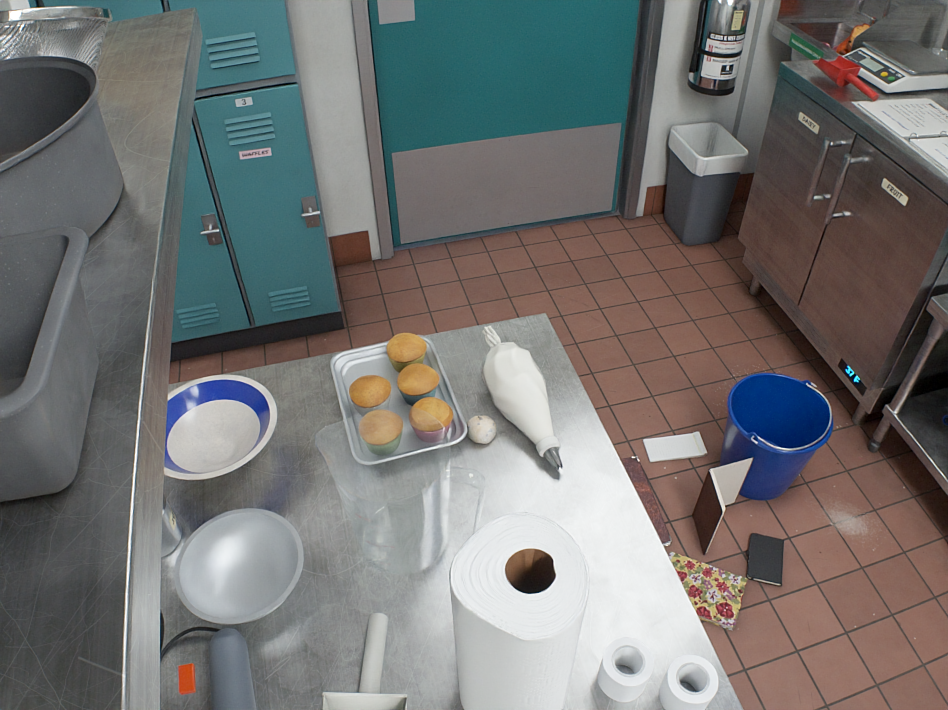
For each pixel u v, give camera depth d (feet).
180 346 8.038
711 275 9.108
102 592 0.844
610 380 7.808
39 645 0.790
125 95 1.934
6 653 0.780
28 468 0.880
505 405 3.454
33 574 0.859
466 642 2.036
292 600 2.864
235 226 7.073
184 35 2.278
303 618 2.807
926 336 5.967
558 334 8.353
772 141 7.320
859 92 6.375
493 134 8.793
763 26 8.485
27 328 1.083
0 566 0.866
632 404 7.550
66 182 1.309
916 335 6.156
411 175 8.893
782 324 8.412
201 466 3.250
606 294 8.861
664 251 9.491
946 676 5.269
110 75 2.057
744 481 6.499
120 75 2.051
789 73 6.779
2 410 0.758
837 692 5.266
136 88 1.966
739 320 8.475
